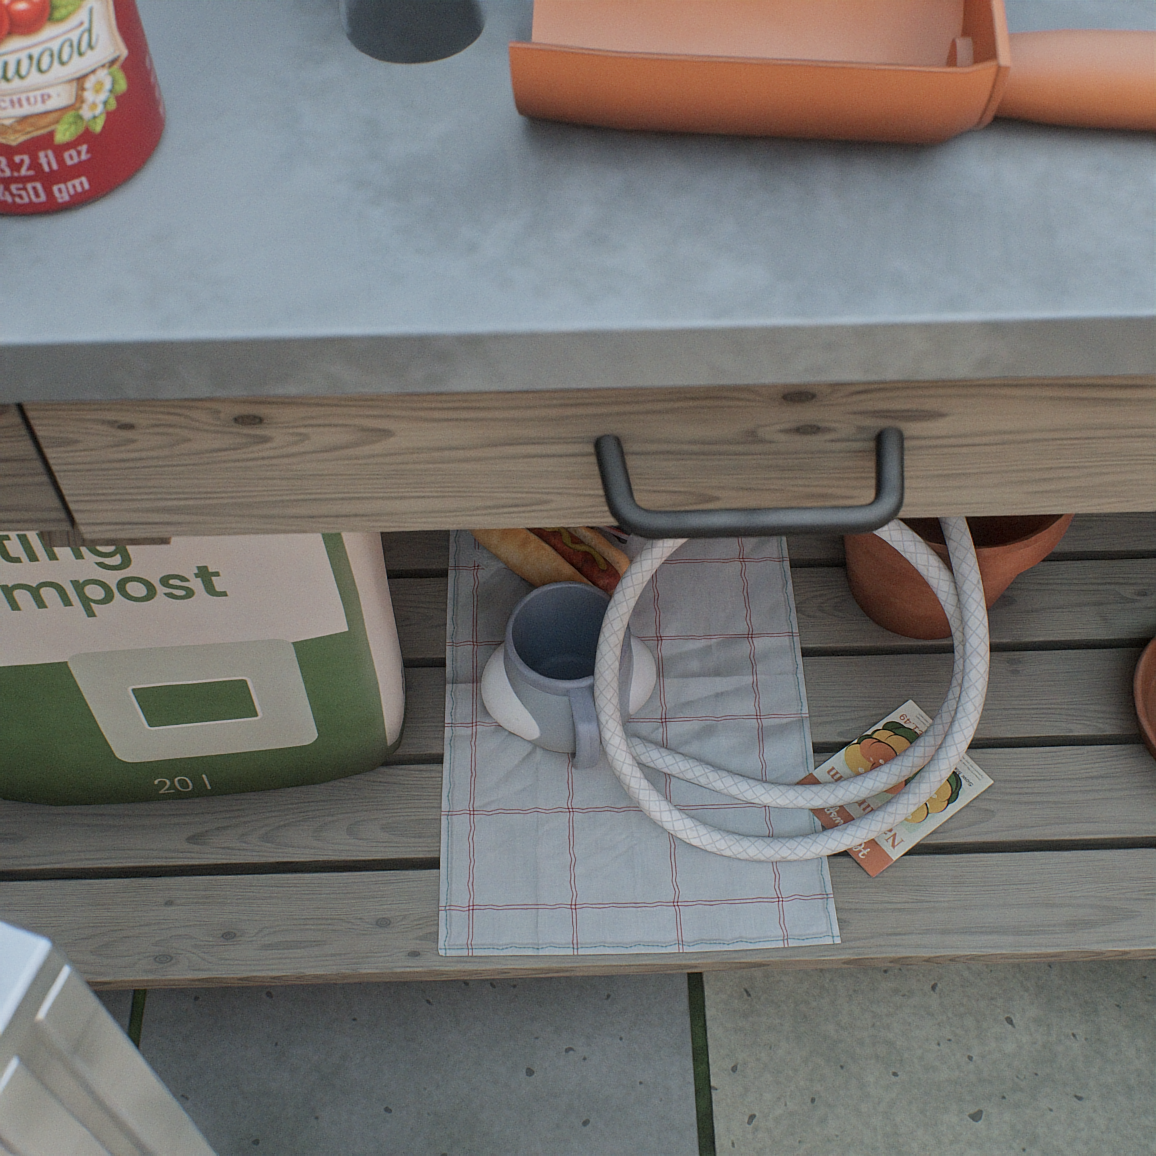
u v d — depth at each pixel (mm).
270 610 883
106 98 475
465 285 479
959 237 490
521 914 1013
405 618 1144
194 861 1036
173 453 544
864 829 1017
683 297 476
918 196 500
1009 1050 1229
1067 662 1121
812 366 487
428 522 581
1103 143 514
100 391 486
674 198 500
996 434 549
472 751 1081
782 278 480
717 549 1176
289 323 470
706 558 1172
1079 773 1071
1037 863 1033
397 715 1050
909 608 1086
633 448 549
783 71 459
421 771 1073
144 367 478
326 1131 1196
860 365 487
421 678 1115
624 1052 1229
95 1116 439
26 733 969
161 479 556
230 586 860
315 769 1047
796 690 1107
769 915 1013
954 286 478
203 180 506
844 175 506
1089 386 529
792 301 474
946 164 509
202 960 998
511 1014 1246
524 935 1005
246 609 880
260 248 488
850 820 1047
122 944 1004
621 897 1020
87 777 1022
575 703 1000
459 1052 1229
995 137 516
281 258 486
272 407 525
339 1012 1248
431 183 505
